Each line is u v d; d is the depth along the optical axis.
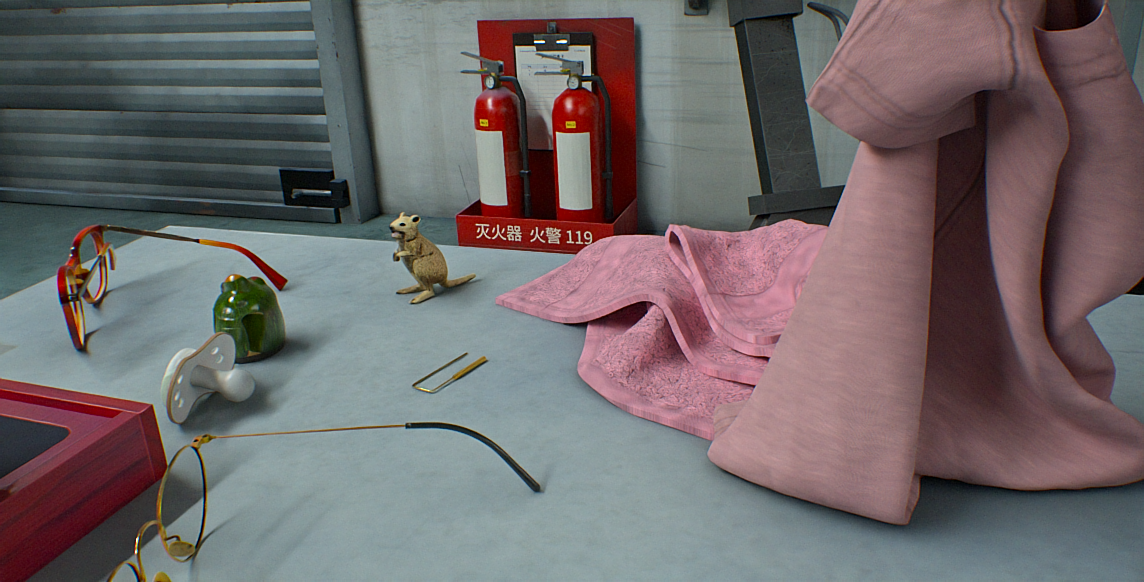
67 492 0.337
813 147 0.691
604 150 2.459
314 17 2.514
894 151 0.311
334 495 0.364
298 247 0.658
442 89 2.586
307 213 2.750
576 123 2.256
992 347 0.360
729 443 0.358
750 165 2.369
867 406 0.314
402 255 0.541
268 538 0.340
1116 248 0.298
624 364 0.430
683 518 0.338
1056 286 0.316
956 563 0.307
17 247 2.680
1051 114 0.278
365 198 2.730
